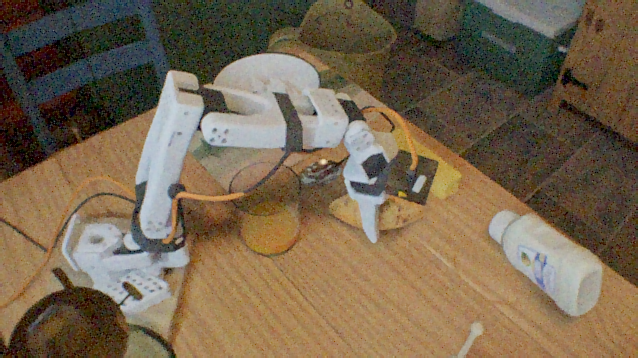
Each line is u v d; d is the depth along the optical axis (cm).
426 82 206.4
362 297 52.3
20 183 64.1
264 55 74.6
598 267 43.1
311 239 57.8
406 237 57.9
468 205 61.3
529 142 180.0
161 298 50.0
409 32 235.9
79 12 101.1
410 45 227.4
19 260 55.1
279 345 48.5
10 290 52.1
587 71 170.5
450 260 55.5
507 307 51.1
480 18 198.6
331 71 81.1
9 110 175.1
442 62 217.4
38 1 161.4
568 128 185.9
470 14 201.8
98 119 164.2
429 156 62.9
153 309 49.7
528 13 181.6
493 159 173.5
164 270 52.9
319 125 42.2
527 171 169.3
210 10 159.2
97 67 110.6
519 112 192.6
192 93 38.5
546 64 186.4
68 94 189.0
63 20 100.0
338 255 56.2
